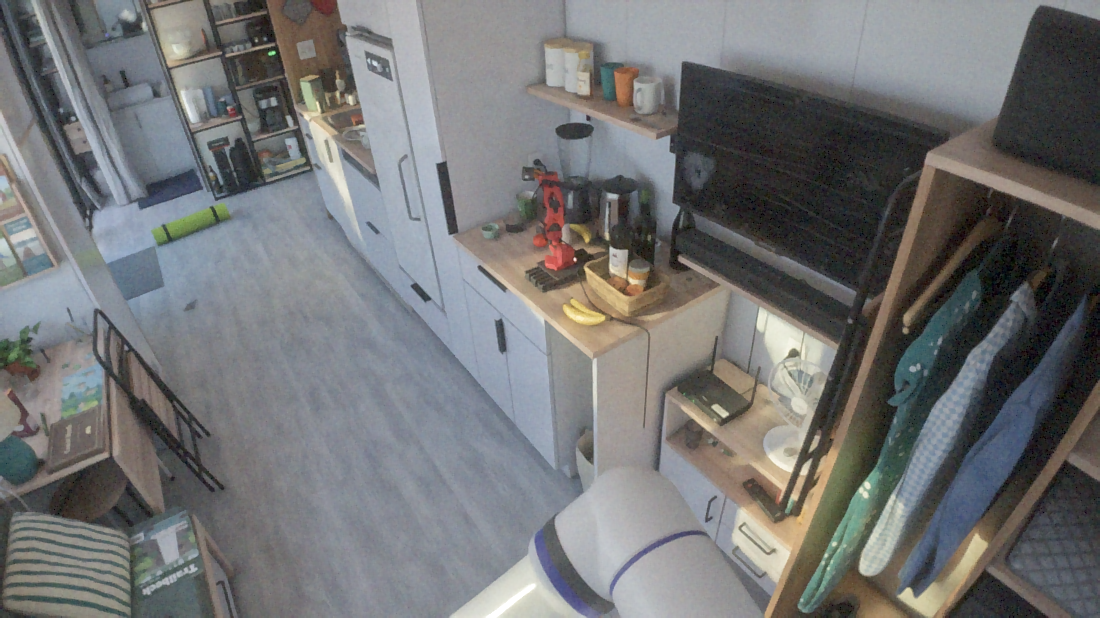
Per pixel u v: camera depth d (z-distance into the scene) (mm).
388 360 3106
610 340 1682
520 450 2546
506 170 2269
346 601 2029
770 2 1400
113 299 2529
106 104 4844
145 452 2010
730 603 552
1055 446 1171
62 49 4316
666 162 1950
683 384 1898
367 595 2045
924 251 890
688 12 1629
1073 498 973
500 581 726
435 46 1882
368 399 2874
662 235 2111
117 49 5168
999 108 1055
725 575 585
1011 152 742
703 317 1895
